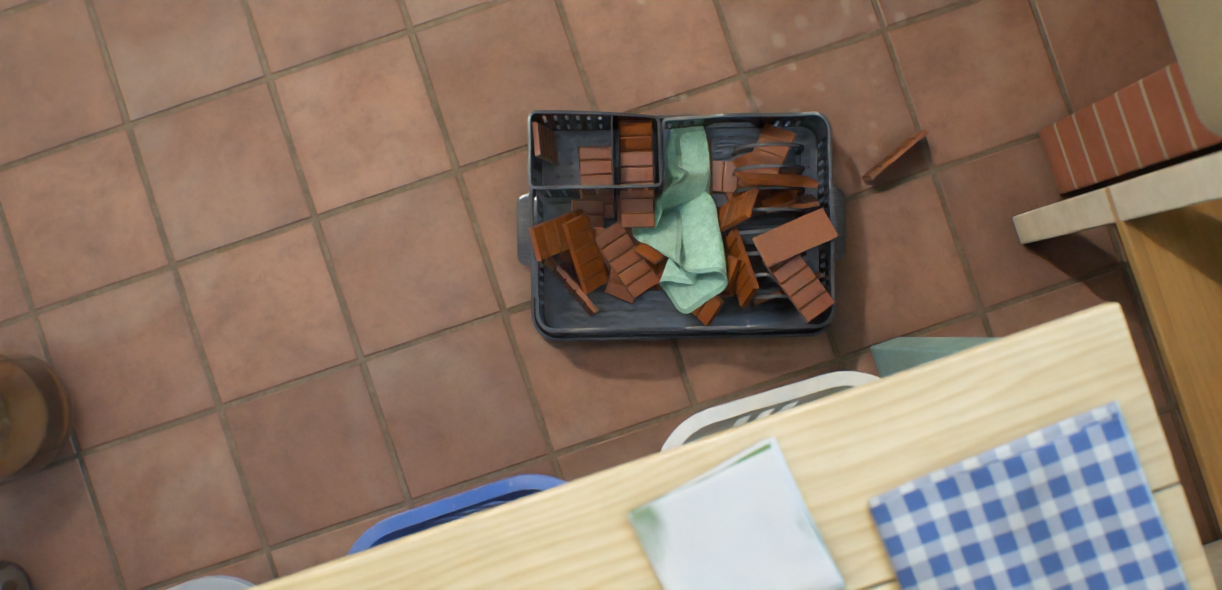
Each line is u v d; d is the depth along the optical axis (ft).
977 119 6.026
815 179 5.987
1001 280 6.011
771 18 6.034
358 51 6.032
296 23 6.031
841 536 3.366
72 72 6.025
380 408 5.999
